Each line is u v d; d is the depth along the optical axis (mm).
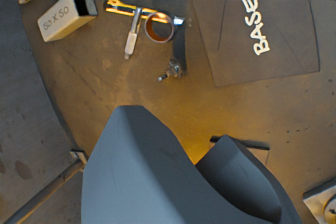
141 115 98
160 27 294
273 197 94
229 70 273
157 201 57
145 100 363
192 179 70
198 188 67
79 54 381
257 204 101
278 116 278
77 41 369
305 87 245
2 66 441
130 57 328
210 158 148
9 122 457
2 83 442
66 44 384
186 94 325
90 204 94
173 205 56
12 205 431
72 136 511
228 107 306
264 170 113
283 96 263
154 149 76
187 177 70
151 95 353
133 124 87
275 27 224
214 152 147
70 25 307
